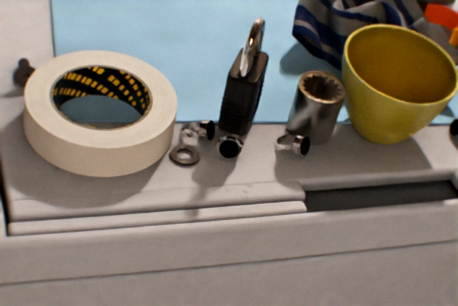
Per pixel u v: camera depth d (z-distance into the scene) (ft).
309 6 3.153
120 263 2.516
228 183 2.664
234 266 2.664
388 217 2.689
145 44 3.067
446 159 2.893
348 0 3.299
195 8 3.266
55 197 2.520
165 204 2.568
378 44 2.930
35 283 2.501
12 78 2.850
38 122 2.567
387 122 2.750
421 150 2.905
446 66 2.869
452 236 2.826
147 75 2.778
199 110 2.865
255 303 2.786
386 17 3.024
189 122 2.828
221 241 2.566
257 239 2.599
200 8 3.270
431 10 3.415
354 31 3.025
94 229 2.468
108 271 2.523
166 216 2.535
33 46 2.982
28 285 2.496
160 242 2.506
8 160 2.590
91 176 2.597
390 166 2.826
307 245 2.670
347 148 2.856
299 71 3.090
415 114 2.711
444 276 2.959
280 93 2.989
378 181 2.800
